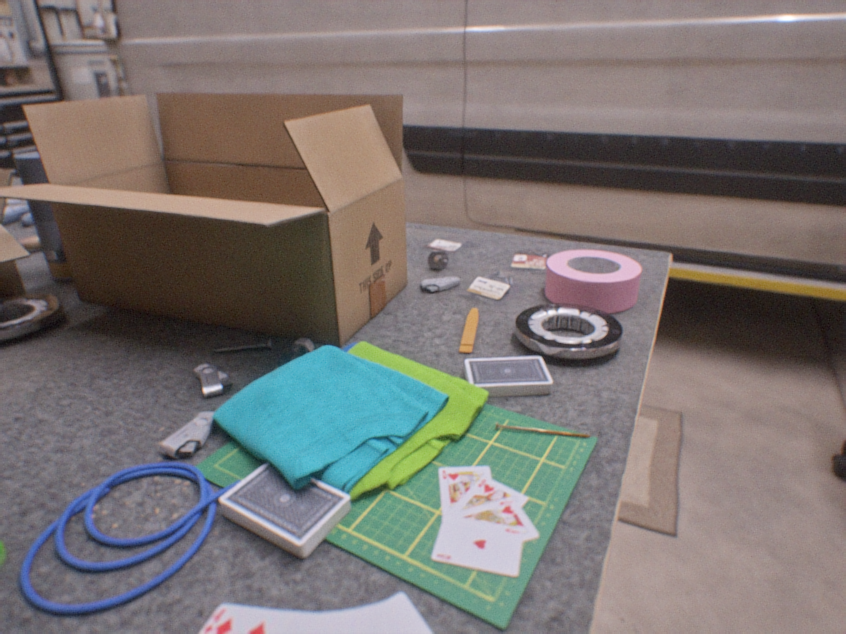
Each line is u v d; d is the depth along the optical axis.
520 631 0.355
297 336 0.716
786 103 1.734
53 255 0.907
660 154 1.924
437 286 0.854
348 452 0.477
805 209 1.823
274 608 0.373
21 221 1.212
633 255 0.994
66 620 0.367
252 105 0.864
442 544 0.413
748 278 1.958
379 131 0.784
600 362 0.657
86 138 0.823
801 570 1.329
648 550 1.389
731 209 1.920
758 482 1.598
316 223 0.636
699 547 1.395
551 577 0.391
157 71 2.798
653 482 1.597
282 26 2.400
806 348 2.298
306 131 0.637
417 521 0.435
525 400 0.588
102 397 0.607
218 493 0.458
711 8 1.724
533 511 0.443
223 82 2.652
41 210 0.876
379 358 0.607
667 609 1.242
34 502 0.465
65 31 5.725
